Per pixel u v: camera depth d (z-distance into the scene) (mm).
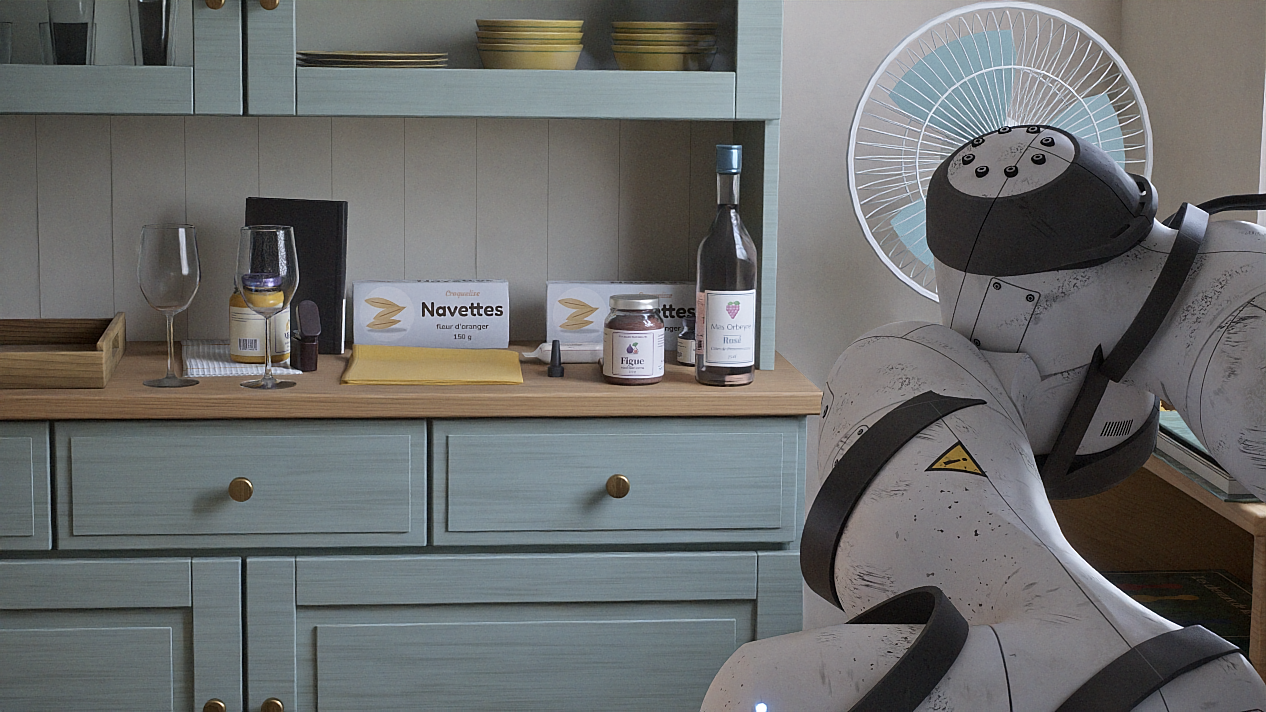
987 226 1185
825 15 3247
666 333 3169
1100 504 2704
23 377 2789
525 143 3212
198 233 3183
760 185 3001
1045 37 3284
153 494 2797
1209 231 1203
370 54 2941
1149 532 2716
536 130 3211
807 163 3276
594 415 2826
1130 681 968
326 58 2972
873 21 3255
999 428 1137
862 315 3317
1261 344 1112
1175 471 2107
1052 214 1178
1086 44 3292
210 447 2796
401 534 2839
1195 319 1156
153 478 2794
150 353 3088
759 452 2868
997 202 1185
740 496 2874
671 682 2903
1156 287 1168
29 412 2753
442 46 3180
